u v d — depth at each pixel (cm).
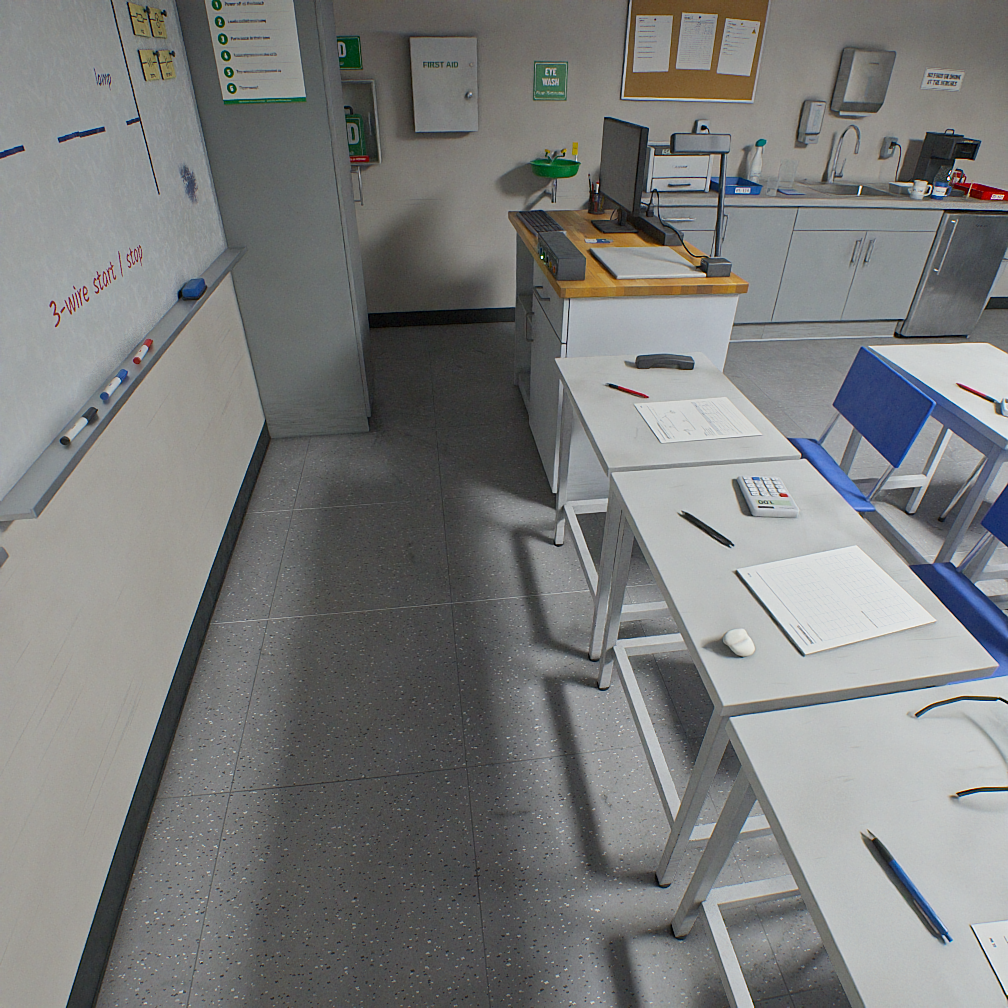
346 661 192.9
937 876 73.0
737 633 101.9
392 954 128.4
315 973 125.1
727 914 134.9
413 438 303.7
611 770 163.9
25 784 107.6
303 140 232.0
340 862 143.9
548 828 151.2
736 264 372.9
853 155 398.7
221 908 134.8
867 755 86.8
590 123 369.0
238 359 260.0
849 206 356.6
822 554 121.7
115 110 156.4
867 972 64.9
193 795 156.4
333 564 229.3
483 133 364.8
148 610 162.9
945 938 67.3
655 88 360.6
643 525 129.9
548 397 245.8
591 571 198.6
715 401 175.7
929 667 99.5
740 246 366.7
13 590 109.7
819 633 104.9
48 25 125.7
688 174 349.4
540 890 139.4
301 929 131.9
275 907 135.4
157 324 177.3
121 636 147.6
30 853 106.6
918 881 72.6
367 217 383.3
